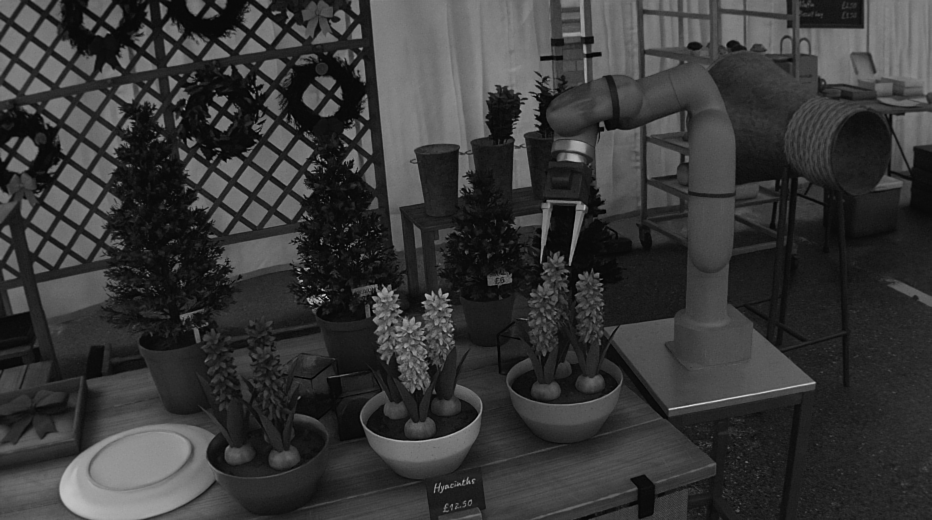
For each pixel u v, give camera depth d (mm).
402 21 3588
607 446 1235
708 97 1395
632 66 4065
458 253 1565
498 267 1491
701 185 1359
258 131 3398
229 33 3214
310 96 3580
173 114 3288
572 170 1459
